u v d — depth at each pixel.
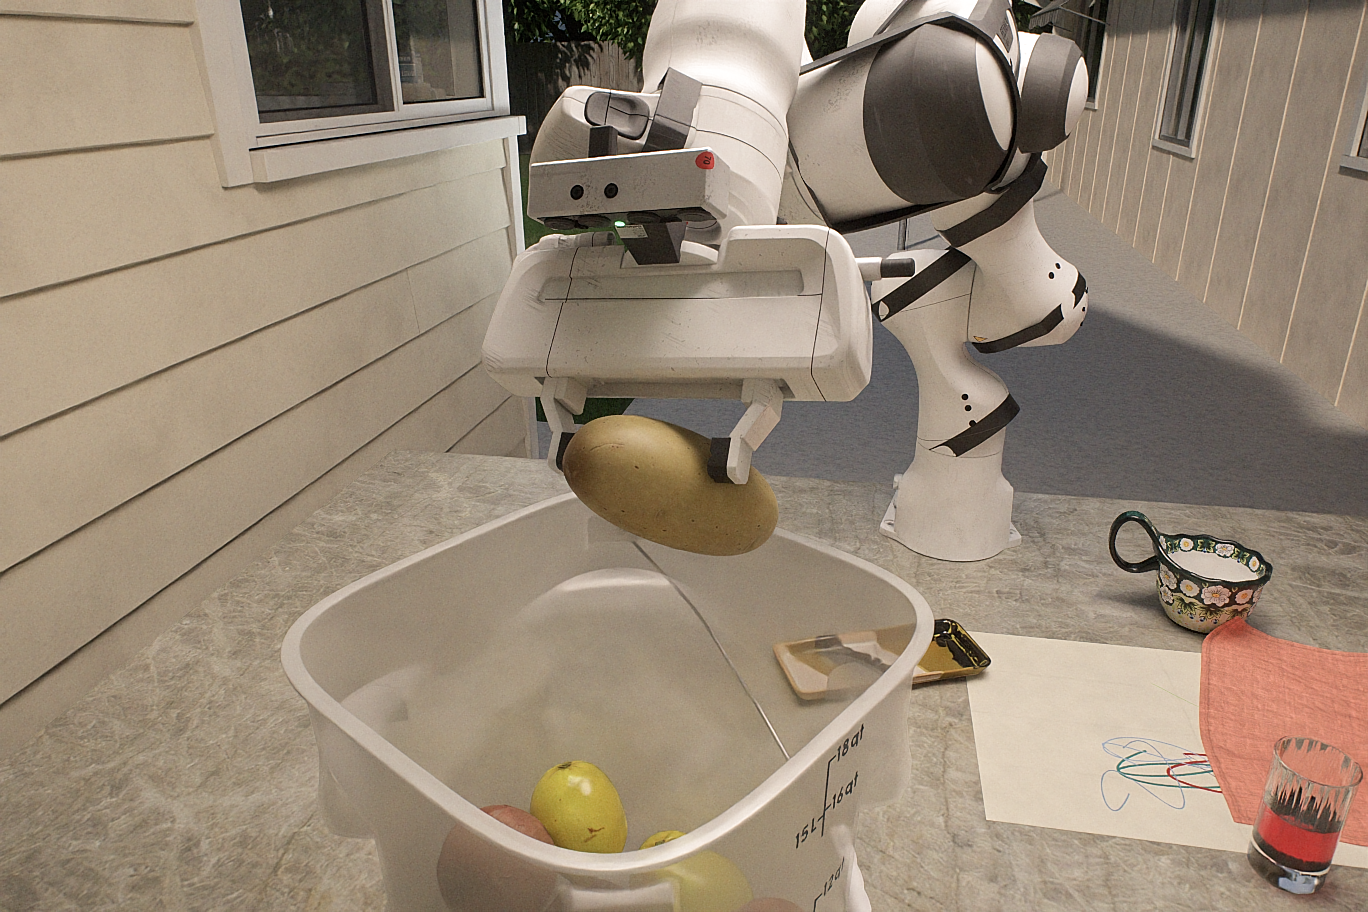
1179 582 1.051
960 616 1.109
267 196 1.520
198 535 1.417
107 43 1.201
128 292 1.260
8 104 1.066
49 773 0.871
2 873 0.763
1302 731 0.913
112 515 1.264
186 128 1.332
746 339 0.440
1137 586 1.171
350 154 1.686
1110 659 1.027
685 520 0.441
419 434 2.097
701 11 0.490
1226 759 0.877
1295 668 1.008
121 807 0.831
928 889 0.743
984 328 1.133
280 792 0.847
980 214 1.019
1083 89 0.841
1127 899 0.733
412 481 1.479
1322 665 1.013
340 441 1.777
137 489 1.287
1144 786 0.847
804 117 0.538
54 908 0.731
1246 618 1.053
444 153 2.113
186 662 1.033
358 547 1.277
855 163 0.529
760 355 0.434
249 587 1.181
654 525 0.438
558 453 0.465
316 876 0.759
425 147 1.955
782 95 0.505
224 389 1.455
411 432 2.063
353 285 1.777
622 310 0.471
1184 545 1.118
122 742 0.911
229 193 1.434
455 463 1.545
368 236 1.830
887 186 0.532
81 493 1.199
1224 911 0.722
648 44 0.513
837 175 0.539
